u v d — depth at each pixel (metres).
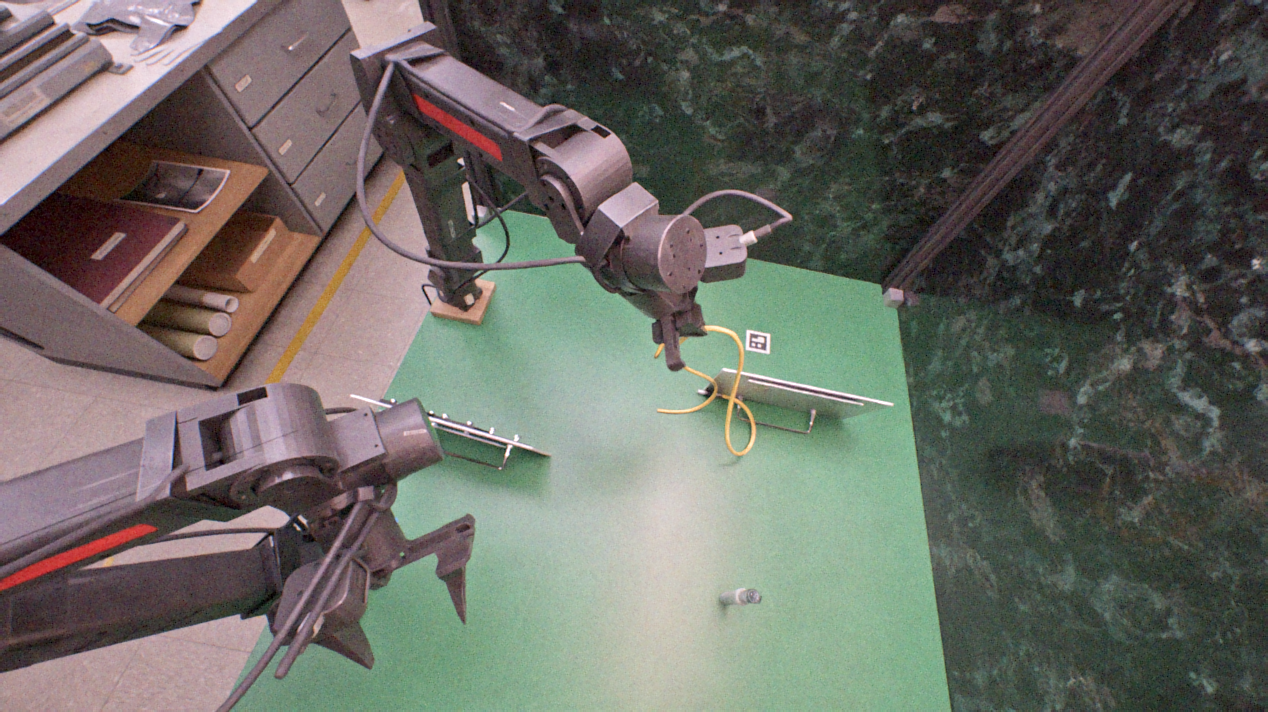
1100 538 0.455
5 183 0.943
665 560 0.651
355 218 2.021
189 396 1.561
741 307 0.890
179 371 1.440
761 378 0.647
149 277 1.300
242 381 1.604
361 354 1.695
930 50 0.583
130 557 1.314
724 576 0.647
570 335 0.825
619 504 0.684
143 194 1.445
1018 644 0.518
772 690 0.585
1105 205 0.522
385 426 0.368
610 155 0.358
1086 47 0.551
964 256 0.748
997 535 0.575
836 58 0.611
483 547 0.639
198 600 0.395
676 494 0.699
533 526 0.658
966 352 0.698
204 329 1.534
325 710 0.538
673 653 0.596
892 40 0.582
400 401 0.735
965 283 0.732
